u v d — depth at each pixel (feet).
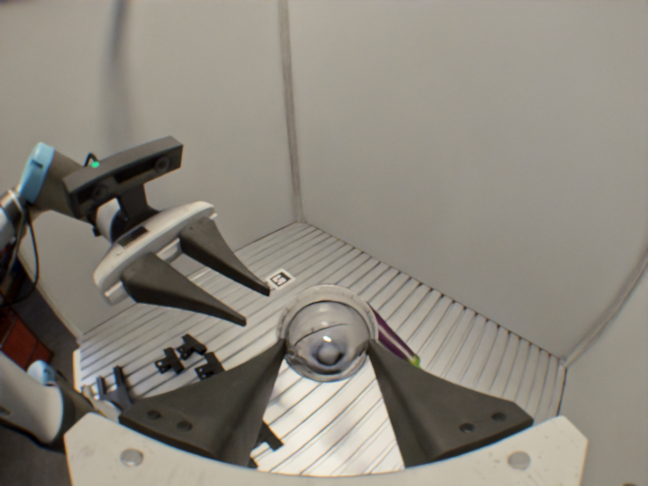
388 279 2.075
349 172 2.098
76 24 0.446
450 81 1.092
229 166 2.090
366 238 2.316
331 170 2.257
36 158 0.304
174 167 0.661
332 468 0.869
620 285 0.602
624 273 0.568
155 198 1.692
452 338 1.496
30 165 0.293
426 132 1.398
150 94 1.276
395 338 1.420
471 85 1.010
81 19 0.450
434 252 1.781
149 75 1.185
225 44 1.466
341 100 1.771
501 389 1.079
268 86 1.968
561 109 0.655
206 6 1.126
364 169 1.956
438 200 1.568
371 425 1.068
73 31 0.465
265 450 0.962
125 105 1.169
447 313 1.739
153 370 1.303
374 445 0.964
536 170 0.947
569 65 0.467
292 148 2.444
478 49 0.842
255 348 1.538
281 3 1.501
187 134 1.667
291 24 1.649
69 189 0.329
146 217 0.618
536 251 1.117
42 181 0.349
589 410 0.453
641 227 0.416
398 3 0.968
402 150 1.605
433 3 0.822
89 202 0.402
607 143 0.490
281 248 2.577
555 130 0.747
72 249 1.223
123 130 1.253
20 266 6.352
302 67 1.865
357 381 1.315
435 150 1.414
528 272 1.205
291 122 2.281
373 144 1.768
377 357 0.371
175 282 0.505
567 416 0.624
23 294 4.540
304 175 2.605
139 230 0.568
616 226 0.585
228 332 1.648
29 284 5.152
